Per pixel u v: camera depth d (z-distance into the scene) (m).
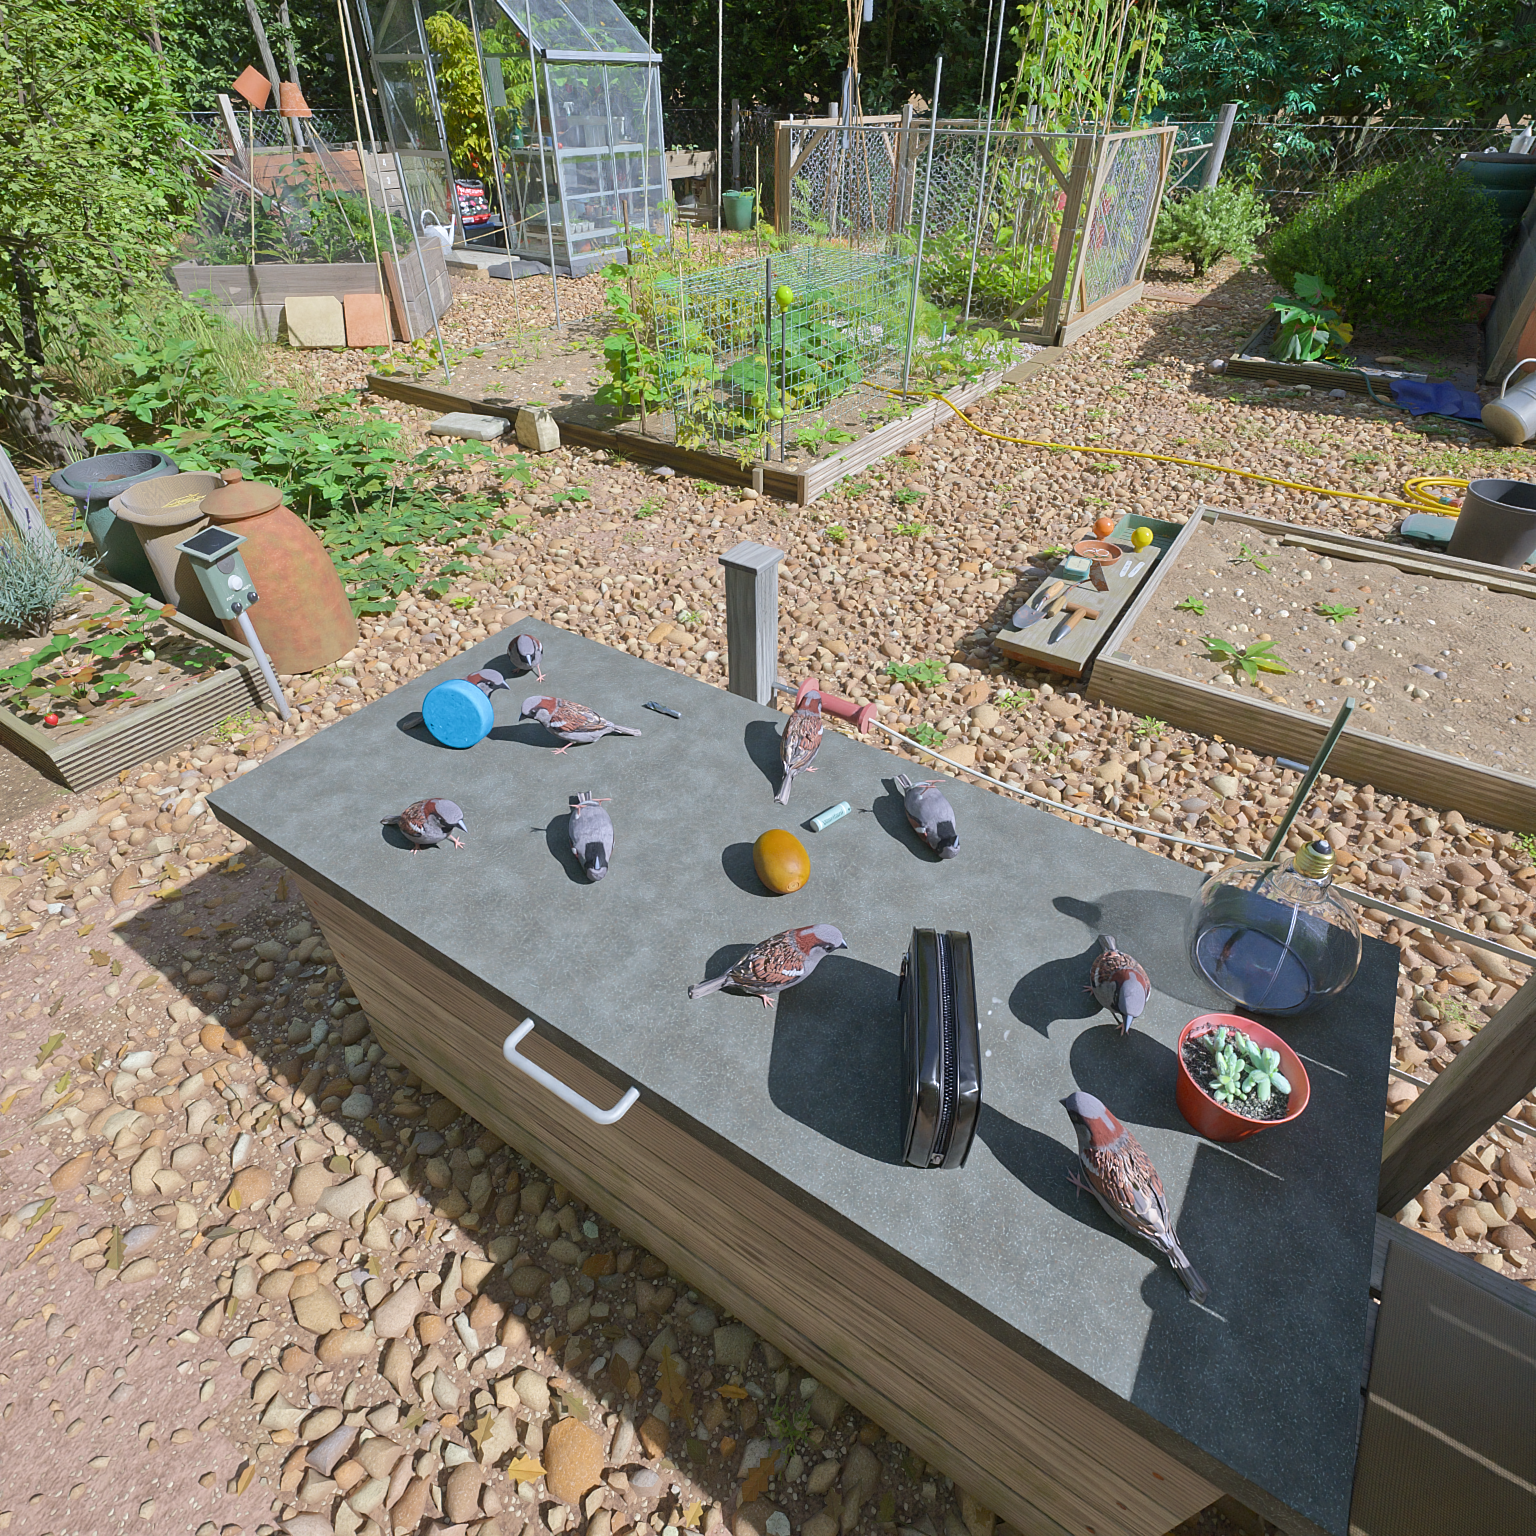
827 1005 0.733
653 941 0.786
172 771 1.900
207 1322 1.059
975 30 10.380
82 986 1.454
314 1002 1.428
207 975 1.478
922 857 0.873
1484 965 1.511
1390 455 3.560
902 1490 0.952
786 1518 0.917
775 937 0.720
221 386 3.519
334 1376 1.033
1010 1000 0.738
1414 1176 0.914
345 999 1.436
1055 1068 0.687
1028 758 1.983
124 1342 1.046
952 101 10.657
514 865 0.861
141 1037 1.392
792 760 0.948
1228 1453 0.495
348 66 3.708
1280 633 2.255
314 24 9.046
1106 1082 0.678
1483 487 2.692
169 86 5.736
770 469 3.136
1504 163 4.915
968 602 2.571
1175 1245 0.566
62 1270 1.109
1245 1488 0.493
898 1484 0.956
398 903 0.821
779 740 1.026
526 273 6.537
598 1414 1.006
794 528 2.957
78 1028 1.391
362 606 2.451
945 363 3.969
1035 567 2.737
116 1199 1.189
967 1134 0.572
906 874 0.854
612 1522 0.924
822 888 0.839
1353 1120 0.654
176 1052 1.369
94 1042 1.379
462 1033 1.013
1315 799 1.870
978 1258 0.576
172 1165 1.220
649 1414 0.996
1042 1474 0.753
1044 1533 0.830
